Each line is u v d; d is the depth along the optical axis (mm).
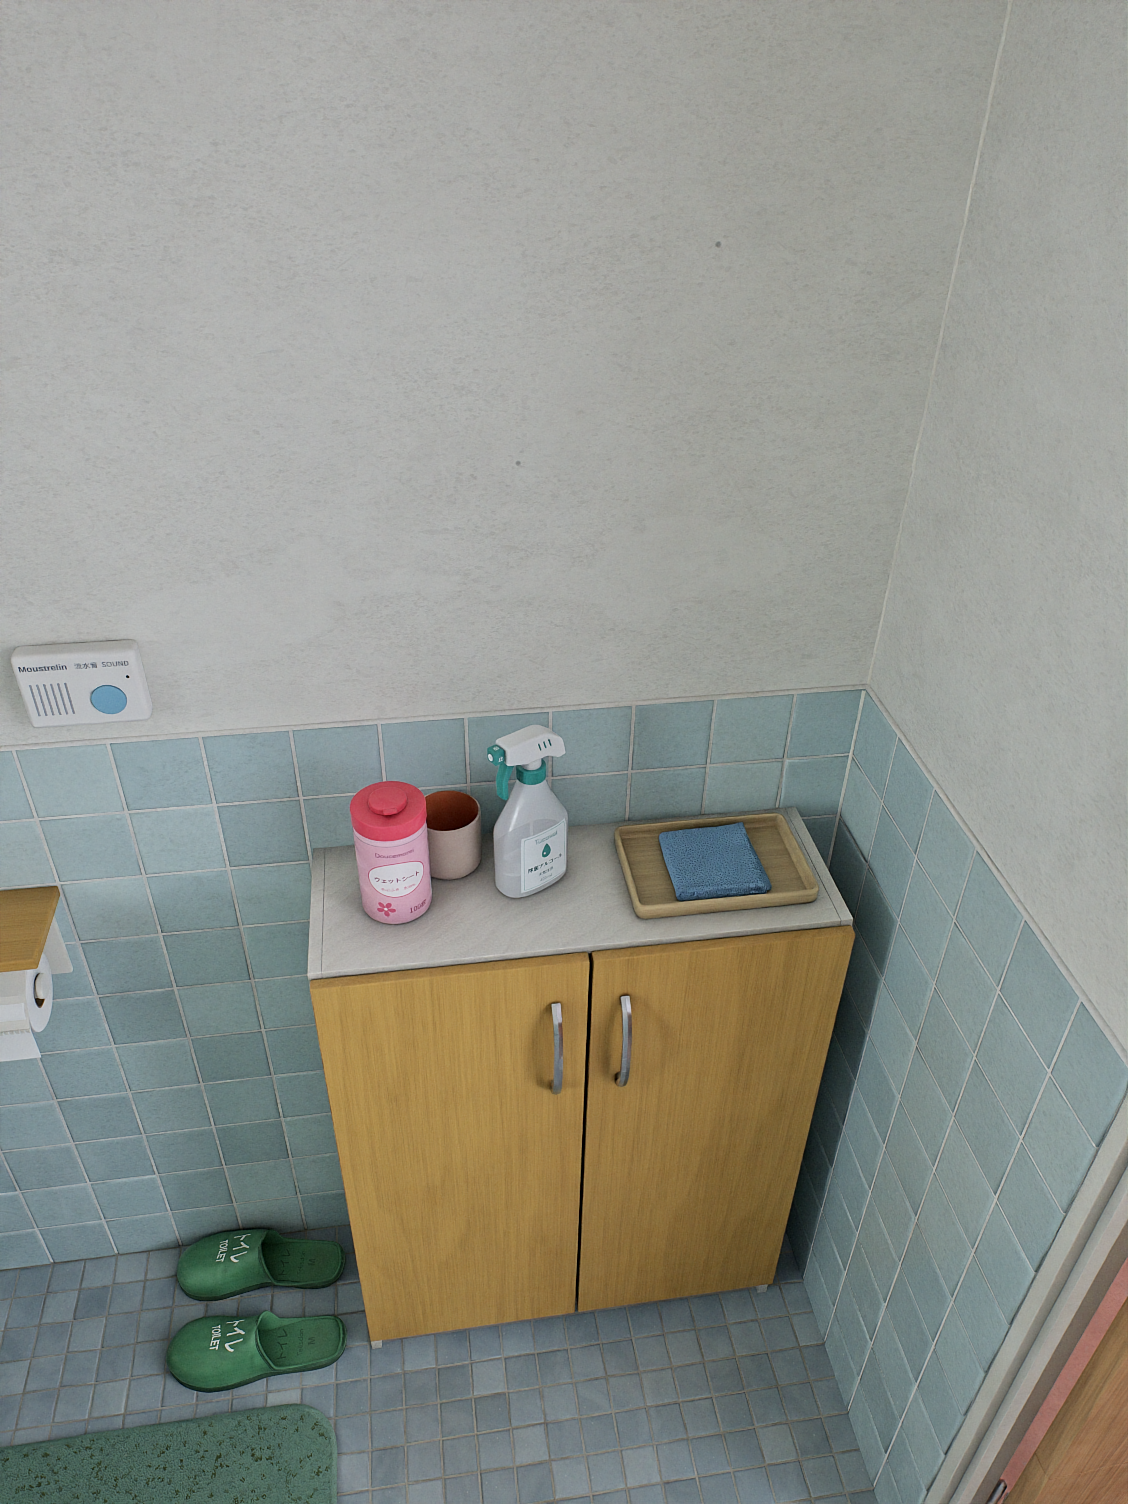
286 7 880
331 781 1313
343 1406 1615
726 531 1209
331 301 1012
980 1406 1204
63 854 1316
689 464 1157
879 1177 1427
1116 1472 1254
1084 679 925
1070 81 883
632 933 1258
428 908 1286
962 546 1108
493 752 1178
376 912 1254
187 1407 1610
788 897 1289
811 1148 1683
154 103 903
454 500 1141
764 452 1162
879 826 1342
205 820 1318
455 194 976
